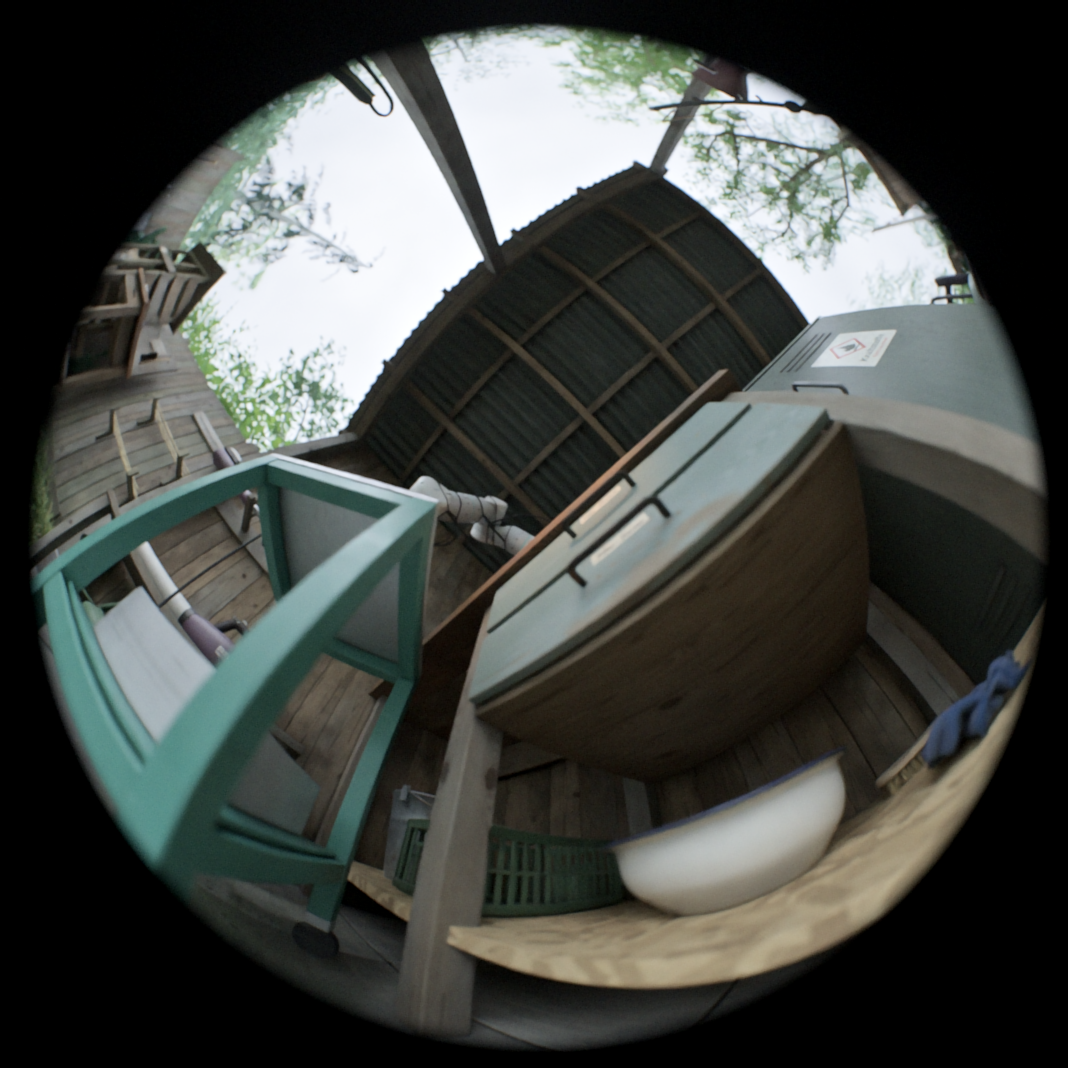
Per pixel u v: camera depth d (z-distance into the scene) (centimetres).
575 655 31.6
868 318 24.8
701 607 27.7
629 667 31.4
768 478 23.2
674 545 28.5
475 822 23.5
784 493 22.1
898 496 21.9
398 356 179.5
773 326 140.4
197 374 87.4
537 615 41.4
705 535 26.1
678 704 35.2
